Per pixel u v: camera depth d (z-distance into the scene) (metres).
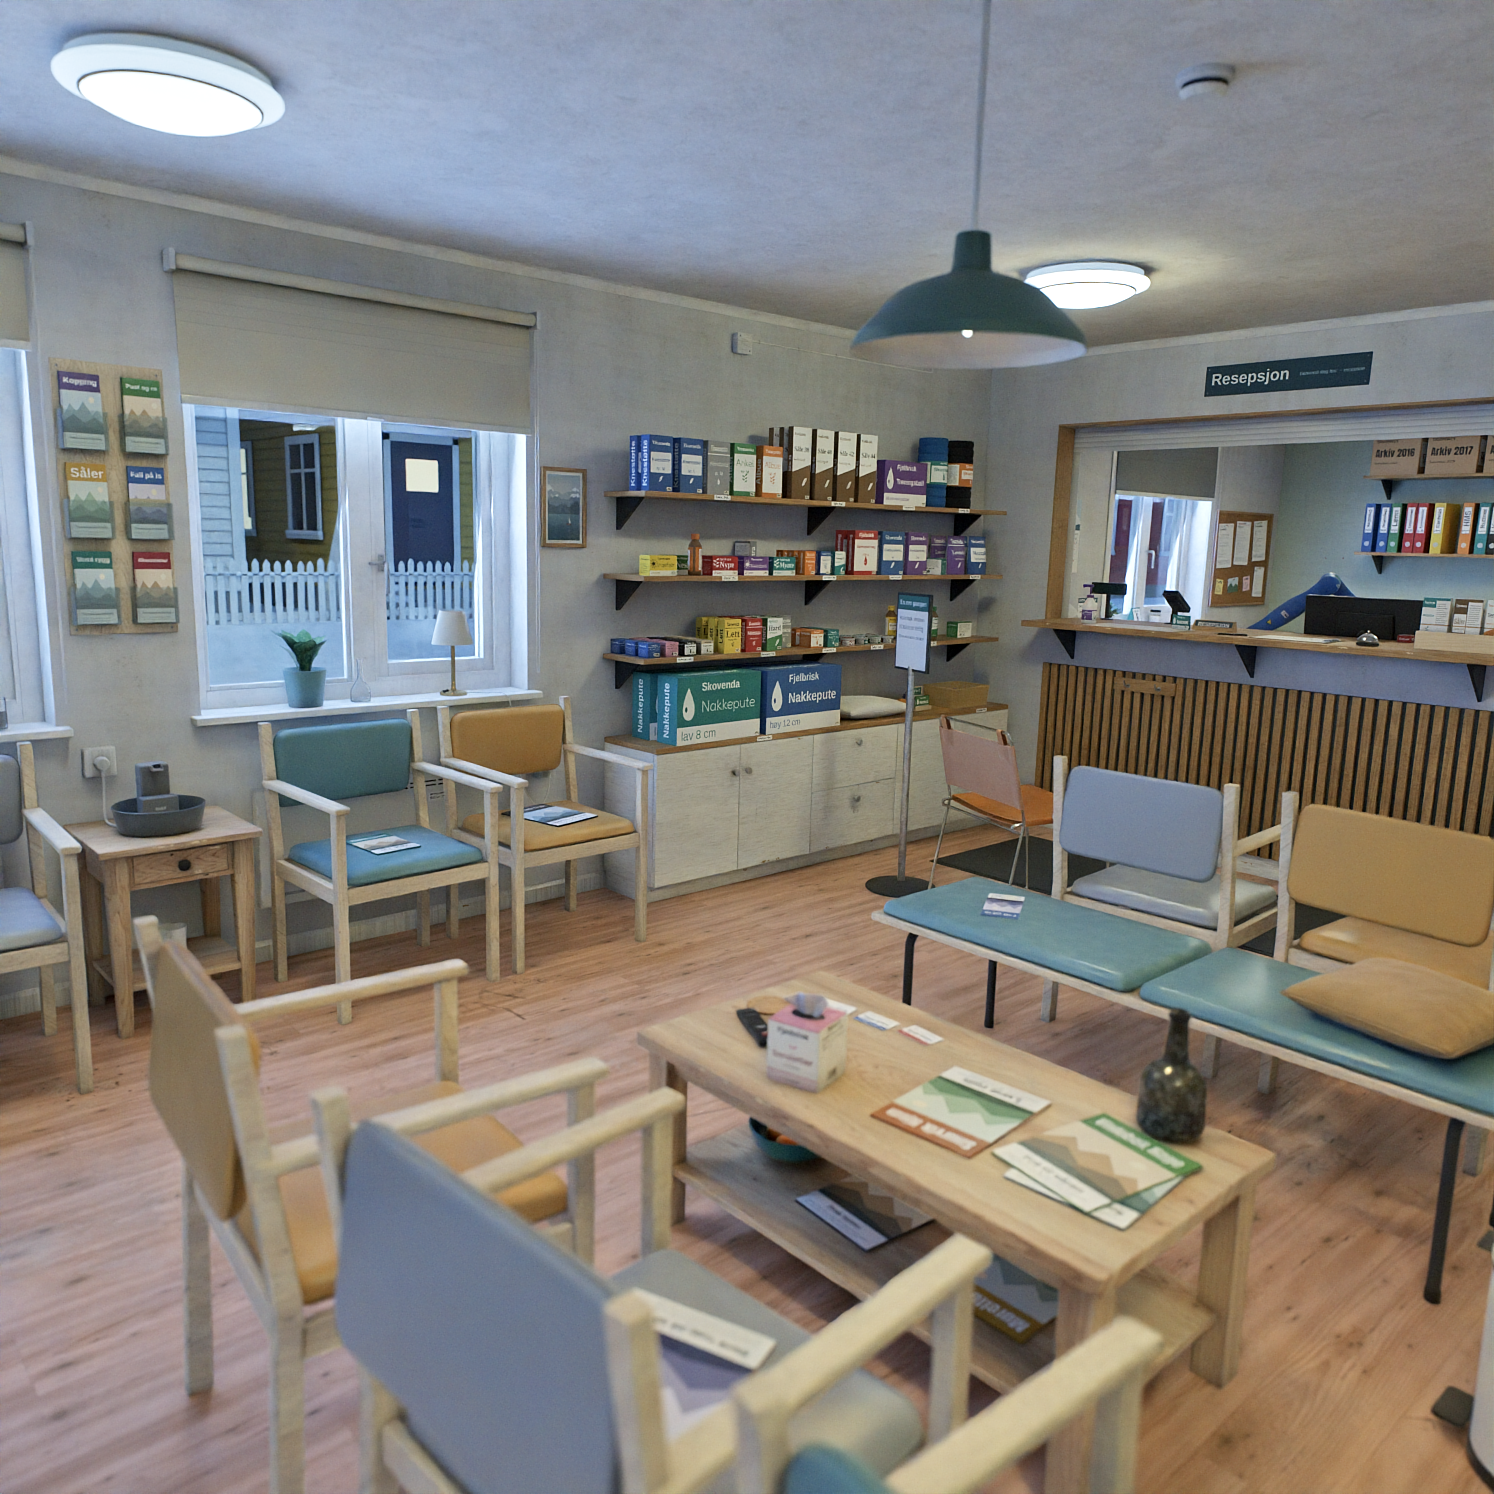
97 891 3.535
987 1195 1.887
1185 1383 2.098
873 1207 2.355
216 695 3.884
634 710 4.792
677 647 4.692
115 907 3.293
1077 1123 2.109
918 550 5.594
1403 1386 2.110
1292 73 2.386
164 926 3.563
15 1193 2.594
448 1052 2.197
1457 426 4.765
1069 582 6.166
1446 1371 2.152
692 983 3.889
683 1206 2.535
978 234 1.965
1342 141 2.773
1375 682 4.918
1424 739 4.779
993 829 6.091
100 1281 2.302
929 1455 1.046
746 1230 2.516
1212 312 4.796
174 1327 2.175
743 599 5.221
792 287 4.508
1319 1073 3.351
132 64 2.350
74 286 3.349
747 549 5.080
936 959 4.173
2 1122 2.894
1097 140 2.798
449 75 2.504
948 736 4.613
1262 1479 1.890
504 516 4.498
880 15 2.163
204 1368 2.012
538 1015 3.601
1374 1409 2.051
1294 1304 2.326
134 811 3.537
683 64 2.409
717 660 5.171
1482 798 4.662
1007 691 6.280
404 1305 1.221
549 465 4.460
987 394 6.157
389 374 3.975
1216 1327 2.080
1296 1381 2.112
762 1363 1.442
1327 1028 2.509
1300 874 3.055
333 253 3.812
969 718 5.871
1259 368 5.137
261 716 3.813
